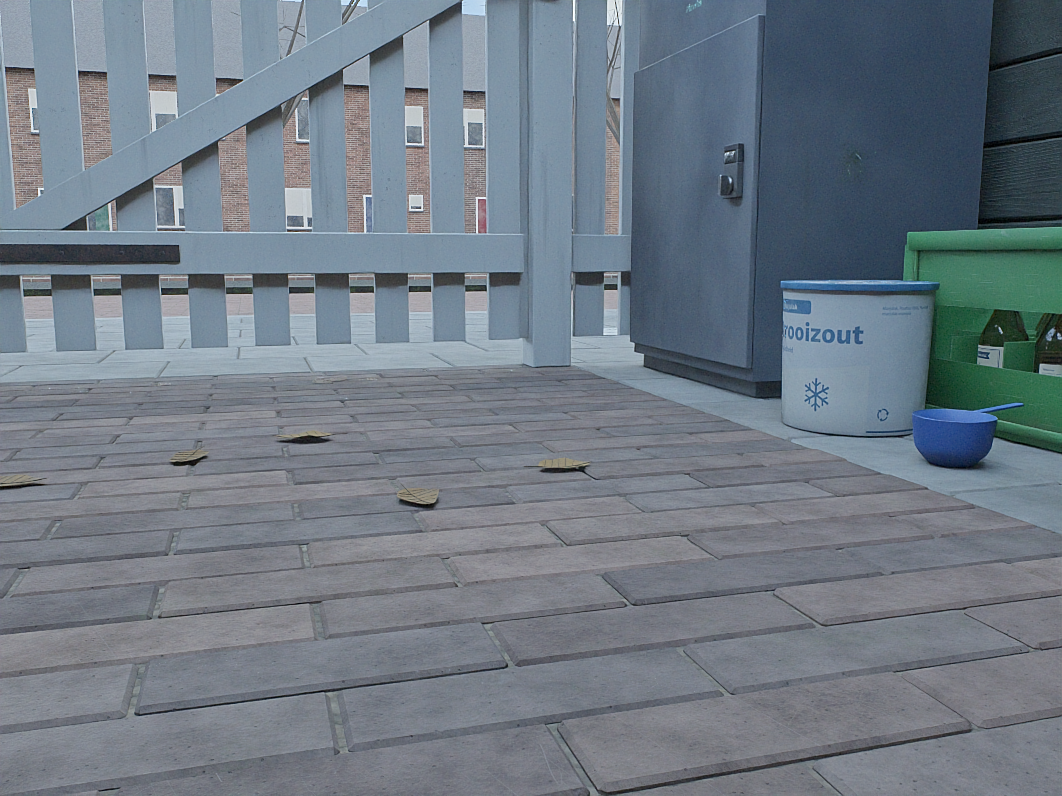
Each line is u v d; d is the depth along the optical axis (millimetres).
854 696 509
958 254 1281
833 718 485
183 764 443
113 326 3152
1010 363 1220
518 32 1893
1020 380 1187
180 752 453
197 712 493
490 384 1737
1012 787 423
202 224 1774
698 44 1650
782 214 1518
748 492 951
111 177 1700
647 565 731
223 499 925
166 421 1349
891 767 440
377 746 463
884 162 1558
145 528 826
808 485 980
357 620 616
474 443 1196
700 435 1255
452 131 1884
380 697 510
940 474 1031
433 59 1853
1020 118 1618
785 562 733
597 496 940
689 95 1692
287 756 452
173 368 1980
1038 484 988
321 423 1337
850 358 1224
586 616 625
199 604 642
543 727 476
